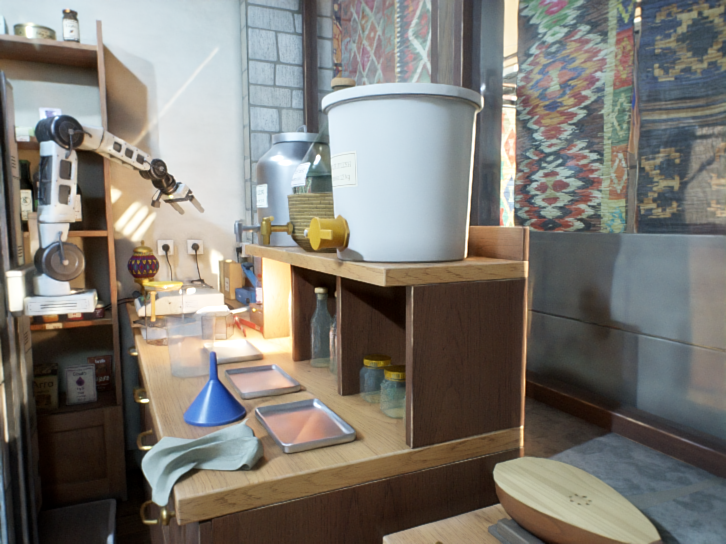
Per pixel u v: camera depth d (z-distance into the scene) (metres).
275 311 1.728
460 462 0.941
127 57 2.579
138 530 2.234
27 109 2.425
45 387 2.318
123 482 2.437
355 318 1.161
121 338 2.683
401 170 0.901
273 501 0.801
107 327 2.645
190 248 2.742
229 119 2.803
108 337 2.651
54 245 1.604
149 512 2.083
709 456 0.978
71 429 2.330
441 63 1.674
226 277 2.621
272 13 2.718
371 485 0.869
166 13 2.633
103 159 2.460
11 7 2.372
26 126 2.430
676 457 1.035
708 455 0.979
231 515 0.776
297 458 0.864
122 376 2.702
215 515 0.766
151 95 2.638
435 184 0.914
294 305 1.437
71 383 2.397
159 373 1.347
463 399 0.931
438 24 1.680
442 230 0.933
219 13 2.736
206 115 2.754
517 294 0.960
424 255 0.927
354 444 0.916
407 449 0.896
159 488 0.803
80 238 2.560
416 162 0.900
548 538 0.740
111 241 2.344
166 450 0.870
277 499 0.803
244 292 2.399
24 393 1.716
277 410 1.068
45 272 1.597
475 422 0.947
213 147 2.784
